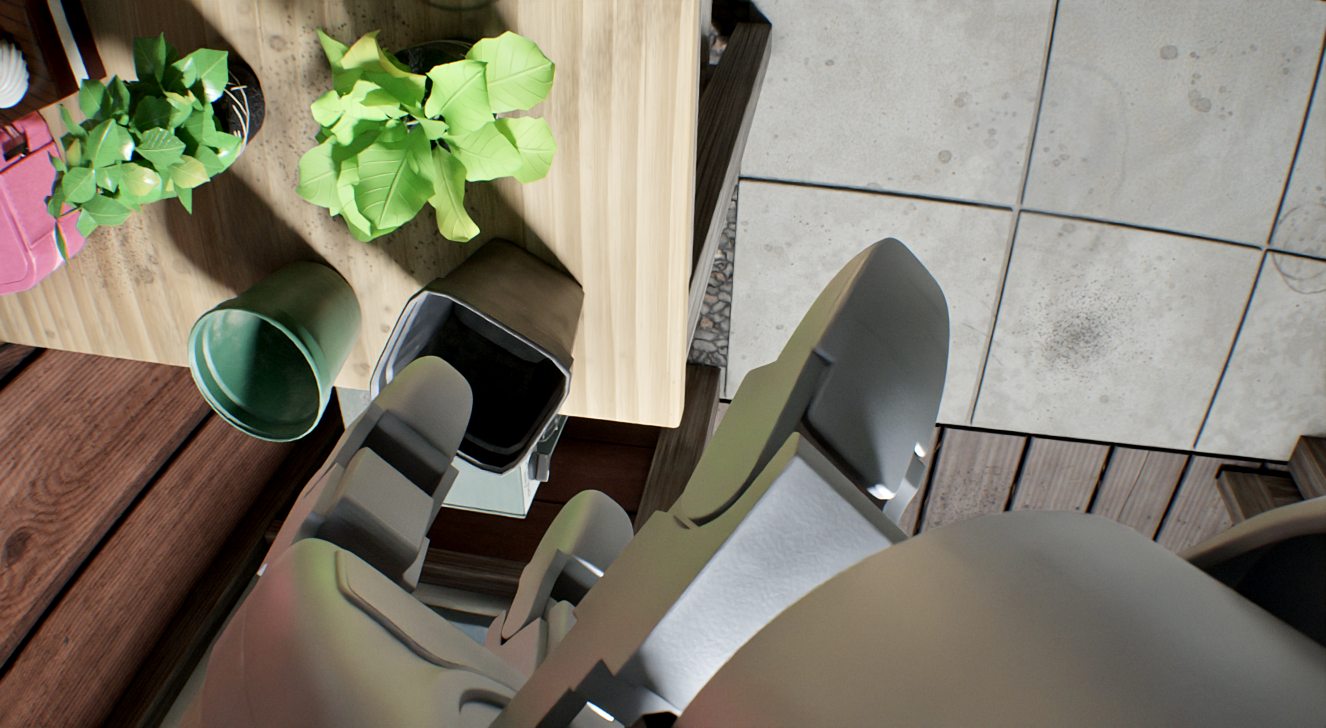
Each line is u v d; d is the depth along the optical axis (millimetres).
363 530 171
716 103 821
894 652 52
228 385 457
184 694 919
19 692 696
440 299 432
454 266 462
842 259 1291
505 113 412
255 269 483
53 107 441
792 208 1260
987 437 1424
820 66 1143
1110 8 1028
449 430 216
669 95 396
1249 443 1342
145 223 477
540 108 408
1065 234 1211
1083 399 1352
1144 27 1032
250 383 469
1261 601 78
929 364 136
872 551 113
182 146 310
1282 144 1072
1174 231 1187
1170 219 1167
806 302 1339
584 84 399
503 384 467
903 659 51
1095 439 1402
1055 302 1271
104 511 825
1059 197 1183
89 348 540
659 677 105
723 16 1130
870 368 126
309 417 456
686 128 404
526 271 432
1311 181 1091
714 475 119
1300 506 65
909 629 53
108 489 830
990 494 1486
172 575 952
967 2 1062
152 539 911
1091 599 50
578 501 245
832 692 52
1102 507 1465
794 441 110
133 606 879
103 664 826
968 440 1433
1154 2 1011
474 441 437
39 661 726
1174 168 1126
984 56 1097
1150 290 1233
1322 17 965
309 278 455
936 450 1483
